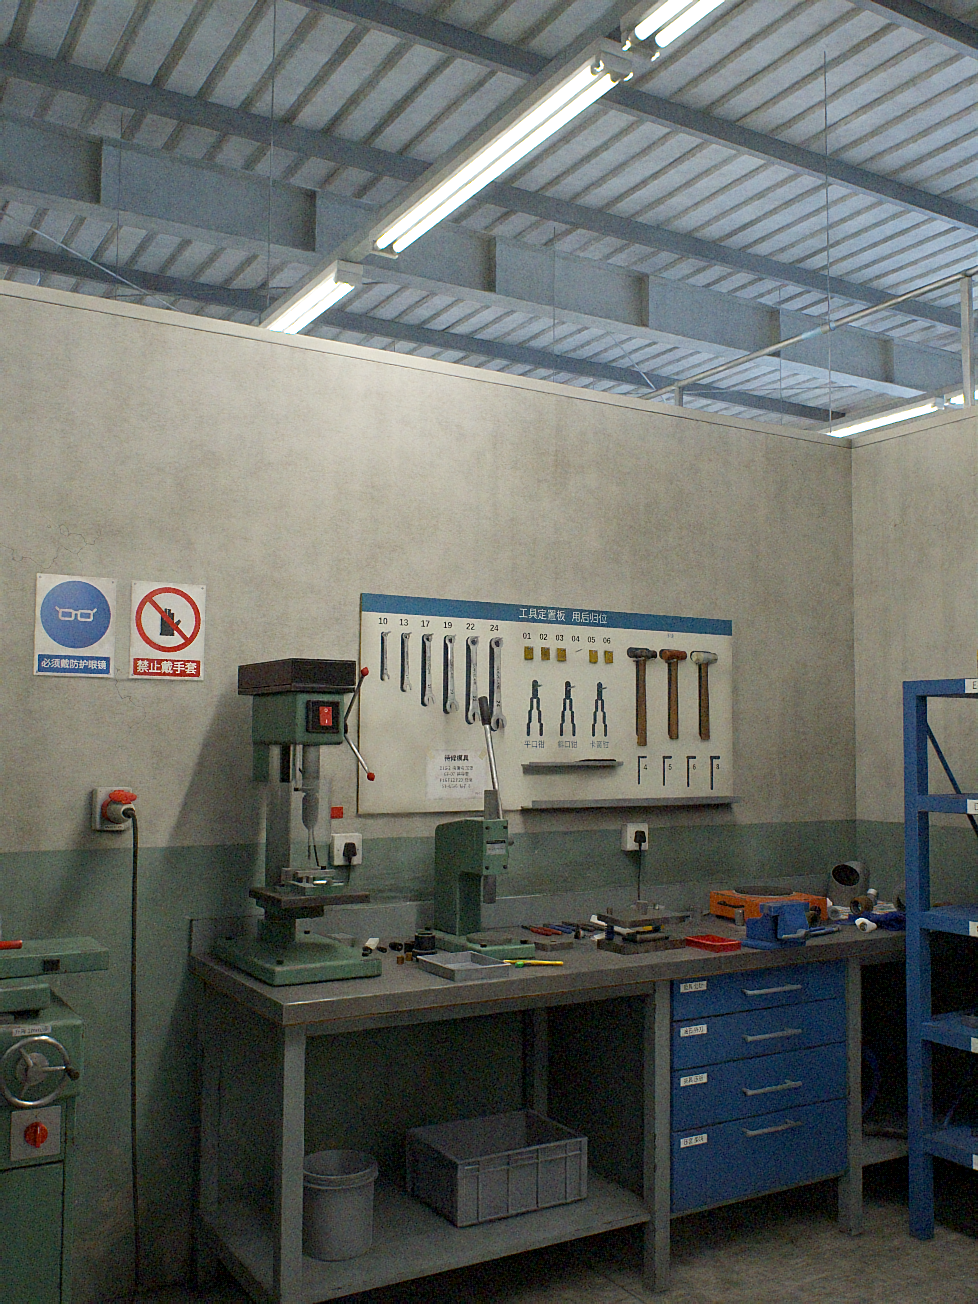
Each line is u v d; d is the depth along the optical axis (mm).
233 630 3315
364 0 5736
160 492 3233
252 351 3389
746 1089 3279
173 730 3214
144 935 3144
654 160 7380
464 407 3734
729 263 8592
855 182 7342
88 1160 3040
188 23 6028
